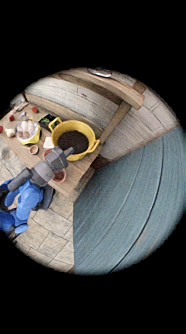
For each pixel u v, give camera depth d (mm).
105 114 394
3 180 984
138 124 322
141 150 365
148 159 272
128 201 248
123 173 420
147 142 345
